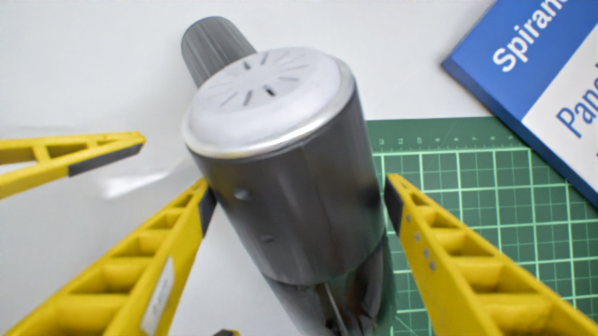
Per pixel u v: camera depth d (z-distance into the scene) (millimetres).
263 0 241
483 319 70
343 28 243
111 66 234
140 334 78
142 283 83
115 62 234
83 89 232
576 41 235
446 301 86
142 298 79
